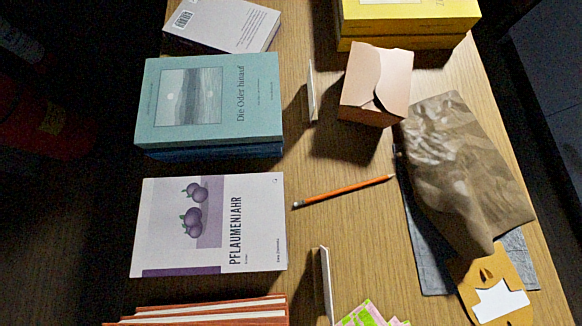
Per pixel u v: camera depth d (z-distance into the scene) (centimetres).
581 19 96.7
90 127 113.3
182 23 41.8
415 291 31.2
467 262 31.7
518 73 128.7
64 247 104.4
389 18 36.8
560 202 108.8
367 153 37.1
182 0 47.3
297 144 37.6
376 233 33.4
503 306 30.3
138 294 31.3
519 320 29.8
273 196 29.6
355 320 29.5
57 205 110.1
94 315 96.3
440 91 40.4
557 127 106.9
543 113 112.5
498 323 29.7
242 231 28.3
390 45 41.8
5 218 108.3
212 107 29.9
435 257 32.2
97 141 115.1
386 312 30.5
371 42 41.0
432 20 37.3
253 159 36.9
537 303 30.6
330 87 40.8
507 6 145.3
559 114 105.9
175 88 30.8
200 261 27.3
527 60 118.7
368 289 31.3
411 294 31.1
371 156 36.9
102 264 102.2
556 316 30.2
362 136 38.0
